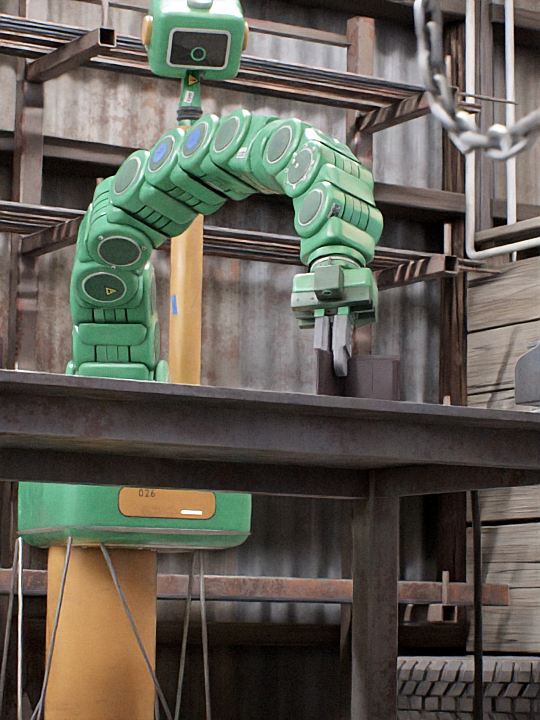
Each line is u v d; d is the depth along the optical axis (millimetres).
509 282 5104
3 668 3383
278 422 2274
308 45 5290
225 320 5087
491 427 2420
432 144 5451
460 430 2394
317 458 2889
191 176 2967
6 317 4797
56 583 3287
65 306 4867
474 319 5215
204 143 2925
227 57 3486
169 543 3233
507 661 3869
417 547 5288
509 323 5093
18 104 4645
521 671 3851
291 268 5179
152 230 3091
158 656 4907
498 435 2420
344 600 4546
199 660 4945
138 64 4632
